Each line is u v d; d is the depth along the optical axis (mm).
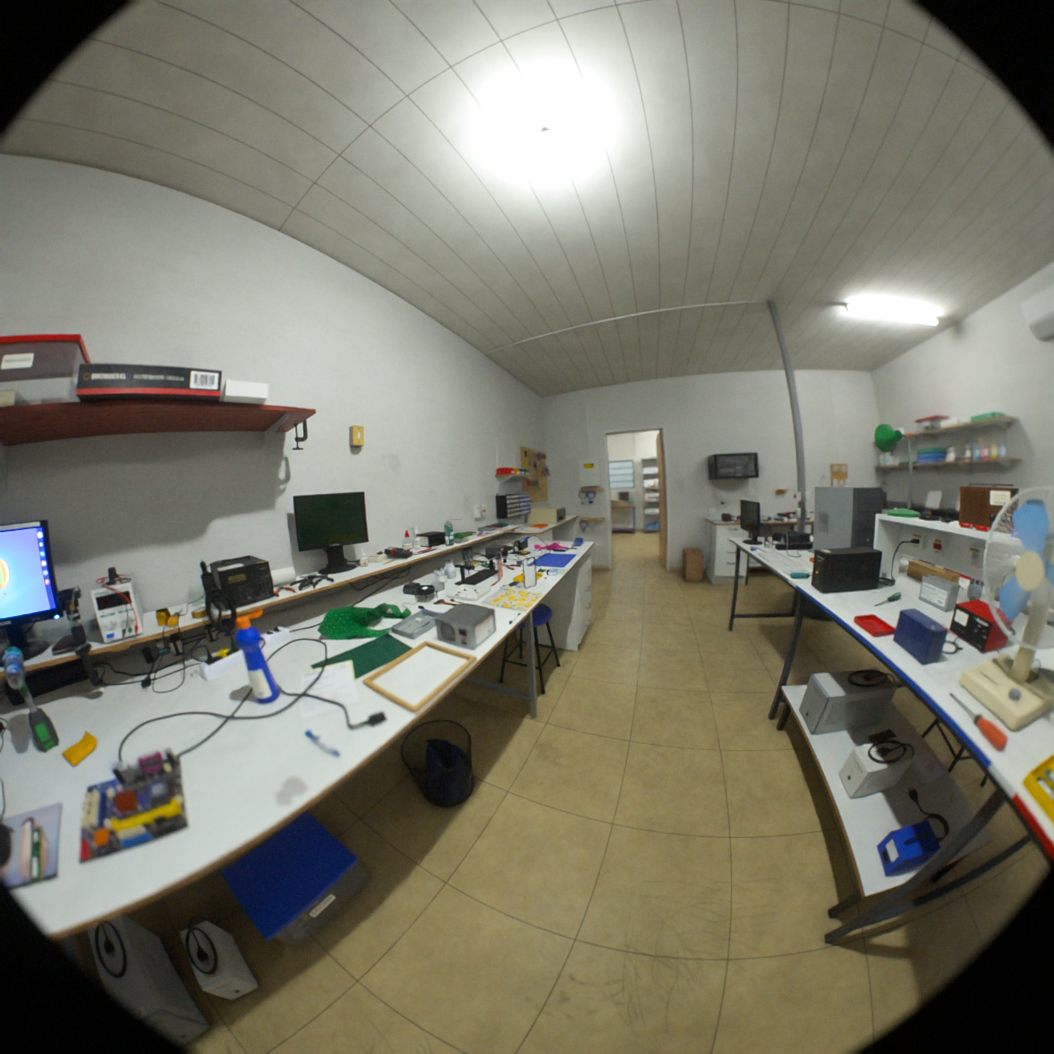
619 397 3686
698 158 568
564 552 2024
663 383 3395
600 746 1042
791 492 2753
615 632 2148
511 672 1723
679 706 1204
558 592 1969
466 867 494
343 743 383
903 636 306
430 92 340
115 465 388
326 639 788
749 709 1026
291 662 623
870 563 614
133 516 458
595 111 448
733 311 1724
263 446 945
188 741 235
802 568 960
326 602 1124
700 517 3341
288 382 1032
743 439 2999
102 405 233
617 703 1327
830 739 493
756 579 2759
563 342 2515
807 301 1305
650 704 1271
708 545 3174
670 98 320
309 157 459
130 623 312
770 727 860
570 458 4089
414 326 1784
